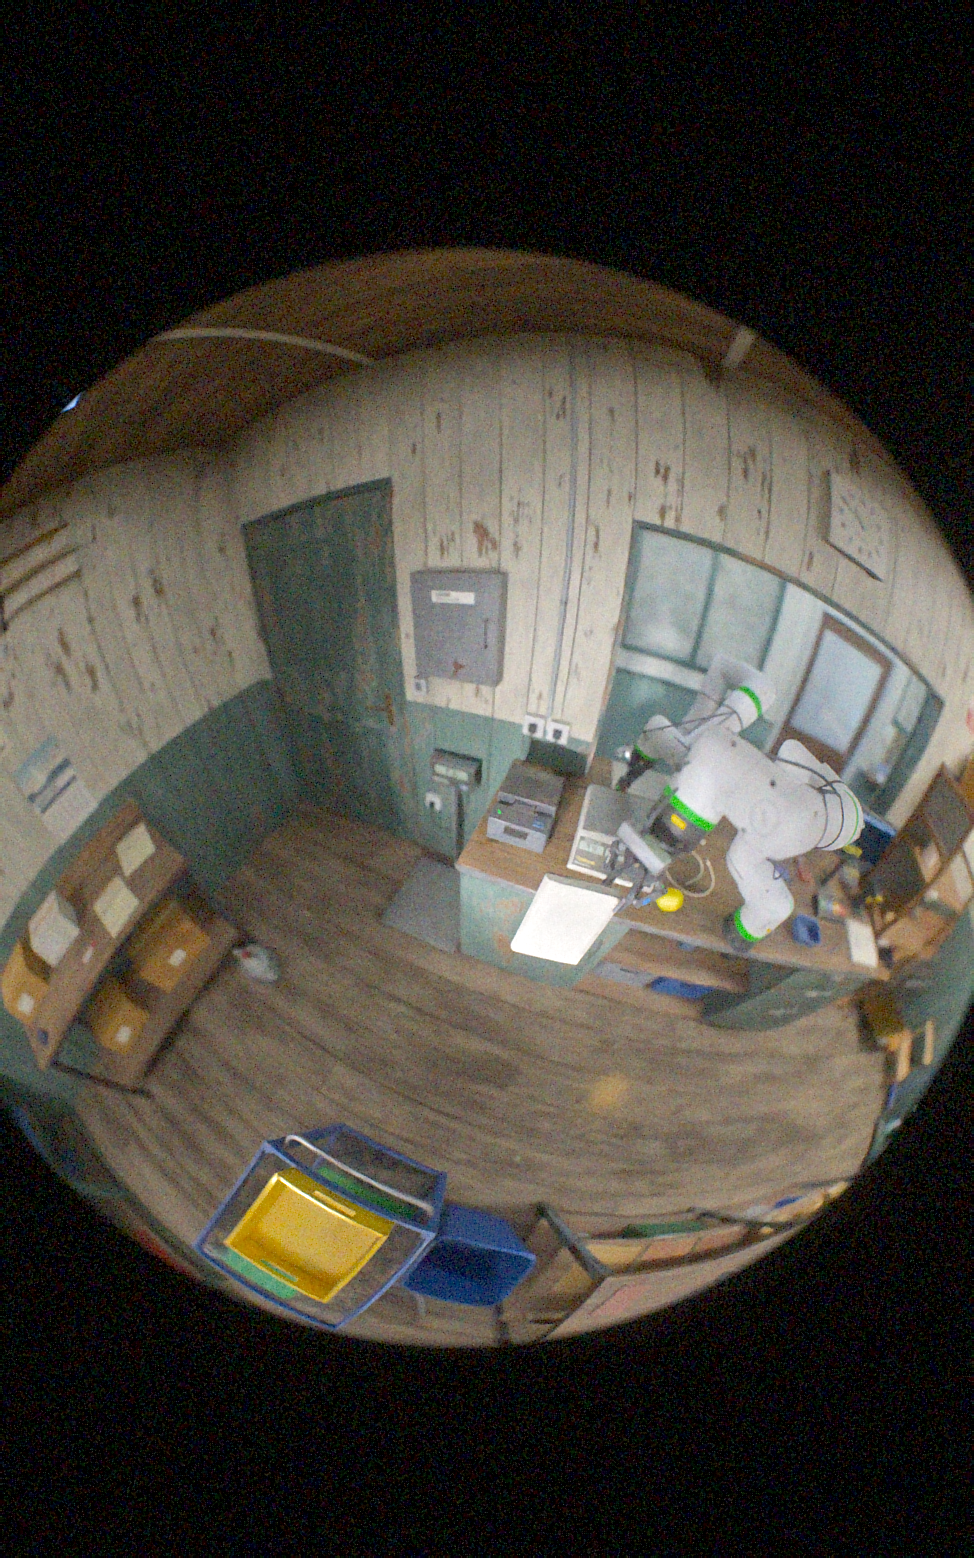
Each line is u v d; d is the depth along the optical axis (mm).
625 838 459
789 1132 505
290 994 1508
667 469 525
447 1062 1297
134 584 872
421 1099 1151
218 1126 839
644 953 1186
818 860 967
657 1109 981
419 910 1851
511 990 1574
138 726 1193
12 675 411
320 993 1532
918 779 452
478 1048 1350
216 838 1879
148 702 1216
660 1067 1154
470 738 1530
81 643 734
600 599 916
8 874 495
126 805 1203
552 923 600
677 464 496
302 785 2511
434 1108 1119
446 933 1746
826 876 847
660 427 426
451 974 1649
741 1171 473
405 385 543
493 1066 1277
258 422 694
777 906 632
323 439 764
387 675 1493
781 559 512
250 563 1309
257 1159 405
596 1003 1481
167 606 1111
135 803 1257
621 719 2401
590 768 1439
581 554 842
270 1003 1452
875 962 505
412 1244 278
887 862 707
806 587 507
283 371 359
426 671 1288
